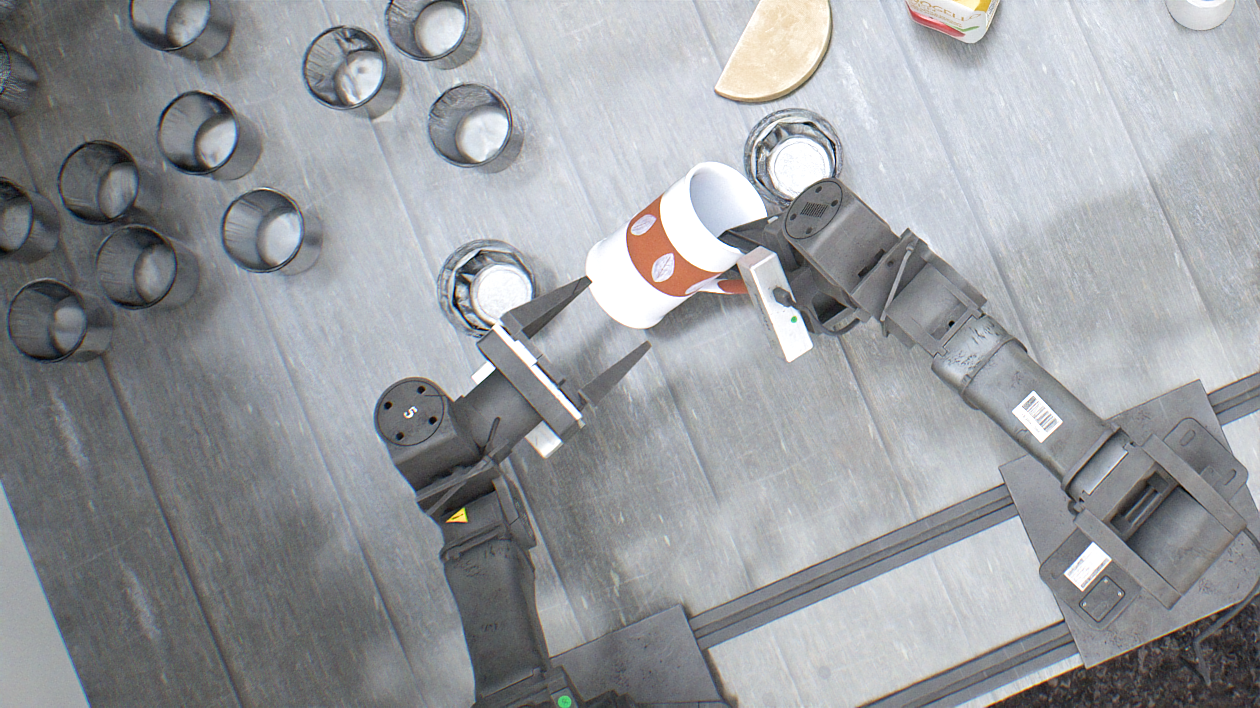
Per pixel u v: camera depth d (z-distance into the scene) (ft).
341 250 9.022
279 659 8.847
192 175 9.056
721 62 9.101
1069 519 8.785
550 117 9.079
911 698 8.731
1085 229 9.026
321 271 9.013
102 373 8.970
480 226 9.032
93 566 8.886
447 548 7.901
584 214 9.036
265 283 9.008
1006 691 8.831
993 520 8.805
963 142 9.064
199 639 8.855
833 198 7.872
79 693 8.781
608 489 8.919
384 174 9.055
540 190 9.047
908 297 7.776
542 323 8.372
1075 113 9.076
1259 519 8.783
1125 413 8.829
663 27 9.117
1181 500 7.491
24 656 8.440
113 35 9.118
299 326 8.990
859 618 8.863
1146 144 9.062
